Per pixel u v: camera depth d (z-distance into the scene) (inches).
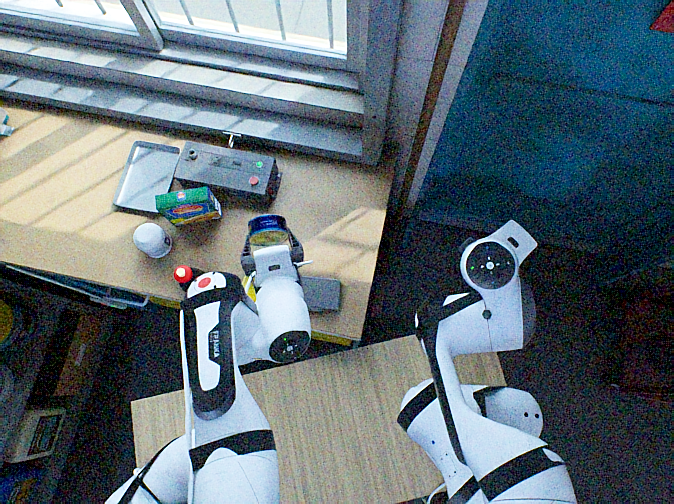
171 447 32.03
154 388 80.01
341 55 45.89
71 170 50.67
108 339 82.55
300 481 44.35
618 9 37.02
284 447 45.24
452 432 24.52
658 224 67.81
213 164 47.87
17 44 50.03
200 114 50.14
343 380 46.94
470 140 59.43
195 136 51.60
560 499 20.90
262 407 46.33
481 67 45.61
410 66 38.69
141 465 45.00
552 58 43.37
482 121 55.03
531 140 56.58
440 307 28.07
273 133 49.31
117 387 80.16
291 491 44.12
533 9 38.71
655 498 73.82
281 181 49.85
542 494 20.91
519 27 40.78
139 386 80.15
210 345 25.69
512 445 22.59
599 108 47.61
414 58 37.74
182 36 47.75
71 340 77.80
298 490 44.13
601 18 38.14
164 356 81.53
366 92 37.56
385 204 48.88
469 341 27.37
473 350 27.84
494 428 23.59
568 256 85.42
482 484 22.56
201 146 48.49
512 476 21.65
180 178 47.58
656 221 68.21
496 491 21.86
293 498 43.94
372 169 50.07
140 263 47.50
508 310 26.27
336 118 48.78
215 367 24.77
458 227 87.41
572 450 76.04
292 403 46.39
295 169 50.23
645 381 74.66
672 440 76.20
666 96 44.88
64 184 50.20
